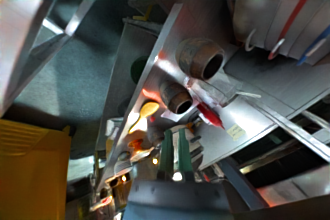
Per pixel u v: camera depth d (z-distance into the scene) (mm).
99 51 709
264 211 448
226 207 62
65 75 702
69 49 608
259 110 500
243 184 889
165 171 101
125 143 460
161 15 617
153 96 309
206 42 161
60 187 624
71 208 3093
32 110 739
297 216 330
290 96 445
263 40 304
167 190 80
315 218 289
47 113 826
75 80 765
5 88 108
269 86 510
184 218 63
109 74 877
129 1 539
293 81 438
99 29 615
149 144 657
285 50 277
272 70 502
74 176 2076
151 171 673
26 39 95
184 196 74
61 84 730
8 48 89
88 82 831
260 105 397
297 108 424
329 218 268
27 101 676
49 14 453
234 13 306
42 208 496
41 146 675
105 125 1094
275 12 225
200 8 324
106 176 731
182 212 66
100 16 570
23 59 119
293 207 369
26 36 92
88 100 955
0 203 389
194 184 79
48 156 689
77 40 597
